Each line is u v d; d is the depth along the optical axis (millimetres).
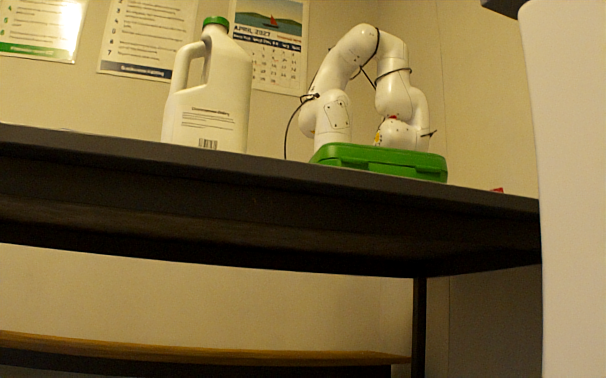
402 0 1867
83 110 1567
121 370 1179
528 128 1172
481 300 1270
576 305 332
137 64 1656
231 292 1617
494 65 1317
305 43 1901
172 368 1224
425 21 1692
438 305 1451
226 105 668
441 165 754
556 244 361
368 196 645
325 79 1205
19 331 1362
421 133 1112
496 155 1282
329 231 648
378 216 668
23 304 1383
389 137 1091
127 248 1145
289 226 624
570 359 328
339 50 1177
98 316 1458
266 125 1780
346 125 1044
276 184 605
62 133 502
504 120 1263
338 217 648
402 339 1612
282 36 1873
